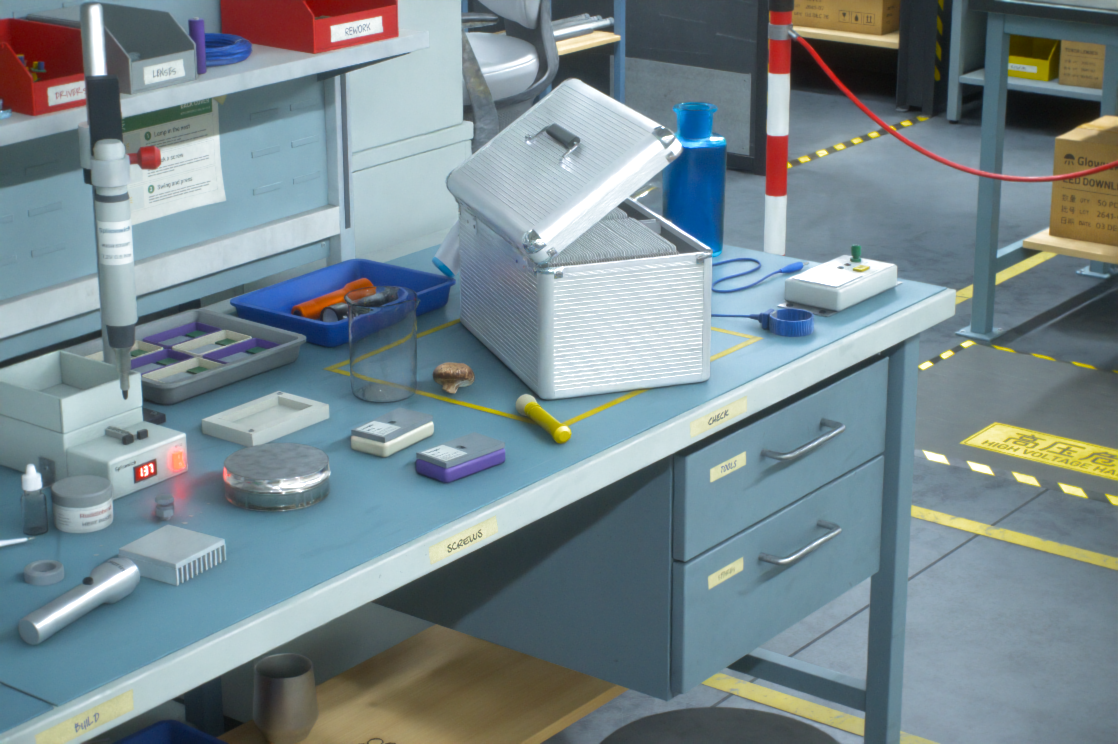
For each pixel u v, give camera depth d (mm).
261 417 2605
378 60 3016
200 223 2972
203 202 2966
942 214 6518
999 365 5233
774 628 3005
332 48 2852
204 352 2777
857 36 7903
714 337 2898
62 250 2796
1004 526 4347
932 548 4249
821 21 8036
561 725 3183
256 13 2878
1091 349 5357
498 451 2471
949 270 5982
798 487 2984
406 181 3443
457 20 3465
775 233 4579
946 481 4567
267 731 3093
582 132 2745
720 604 2883
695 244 2726
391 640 3628
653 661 2869
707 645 2878
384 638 3613
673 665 2851
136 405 2473
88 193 2811
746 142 6961
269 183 3059
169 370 2728
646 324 2682
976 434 4805
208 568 2218
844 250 6166
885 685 3271
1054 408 4957
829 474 3043
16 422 2444
